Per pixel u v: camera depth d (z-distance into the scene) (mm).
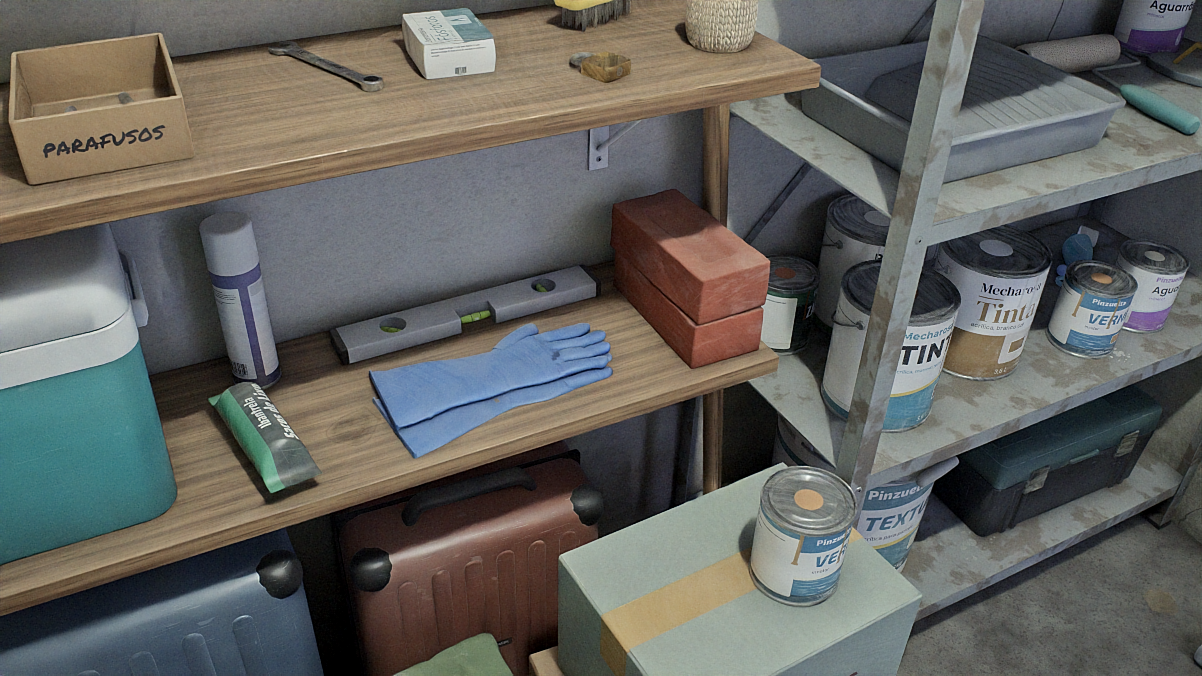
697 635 1096
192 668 1105
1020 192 1178
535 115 922
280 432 1042
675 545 1204
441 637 1328
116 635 1041
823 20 1401
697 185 1455
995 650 1709
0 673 995
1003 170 1226
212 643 1103
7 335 834
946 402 1461
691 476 1806
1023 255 1446
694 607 1128
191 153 829
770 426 1847
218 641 1106
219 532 1005
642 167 1391
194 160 830
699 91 992
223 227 1075
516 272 1386
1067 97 1295
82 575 954
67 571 953
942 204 1147
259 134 874
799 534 1068
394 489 1085
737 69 1032
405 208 1252
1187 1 1535
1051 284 1736
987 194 1171
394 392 1166
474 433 1136
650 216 1309
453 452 1109
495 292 1333
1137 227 1882
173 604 1067
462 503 1310
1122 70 1535
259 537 1144
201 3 1013
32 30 953
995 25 1566
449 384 1184
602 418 1178
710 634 1098
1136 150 1290
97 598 1064
